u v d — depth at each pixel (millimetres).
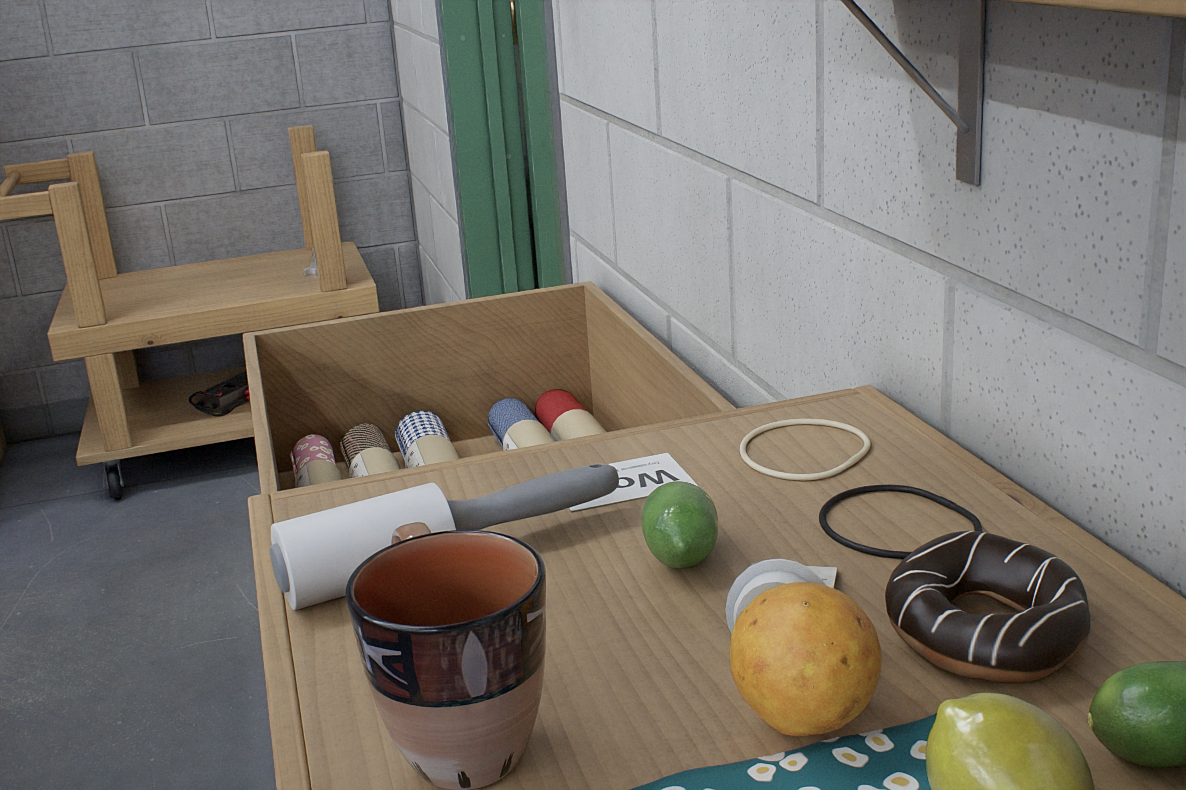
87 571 2708
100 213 3214
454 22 2643
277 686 662
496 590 601
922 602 634
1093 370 742
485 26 2652
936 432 909
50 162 3153
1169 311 671
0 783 2031
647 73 1432
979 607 687
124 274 3299
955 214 861
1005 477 834
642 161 1502
